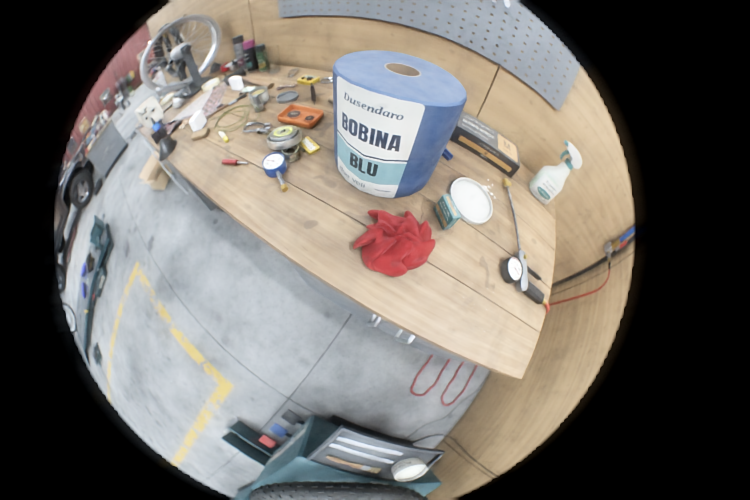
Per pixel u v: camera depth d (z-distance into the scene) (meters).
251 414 0.904
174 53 0.467
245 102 0.643
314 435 0.606
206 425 0.778
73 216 1.498
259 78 0.730
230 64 0.765
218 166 0.514
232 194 0.476
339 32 0.537
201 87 0.746
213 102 0.668
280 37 0.636
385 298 0.391
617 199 0.196
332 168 0.505
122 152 1.965
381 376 1.063
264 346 1.122
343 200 0.470
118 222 1.433
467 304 0.382
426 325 0.369
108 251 1.235
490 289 0.392
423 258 0.396
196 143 0.563
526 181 0.525
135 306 1.107
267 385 1.015
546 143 0.424
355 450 0.426
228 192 0.479
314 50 0.663
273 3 0.433
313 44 0.633
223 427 0.806
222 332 1.135
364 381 1.051
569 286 0.670
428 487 0.247
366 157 0.377
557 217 0.580
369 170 0.405
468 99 0.537
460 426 0.788
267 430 0.856
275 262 1.335
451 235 0.442
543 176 0.428
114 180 1.727
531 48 0.189
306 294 1.262
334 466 0.382
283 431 0.754
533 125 0.421
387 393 1.013
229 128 0.581
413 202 0.472
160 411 0.698
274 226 0.445
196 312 1.170
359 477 0.339
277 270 1.315
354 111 0.302
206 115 0.627
